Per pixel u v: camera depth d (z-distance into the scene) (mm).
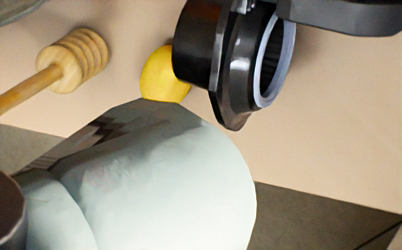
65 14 483
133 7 469
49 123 507
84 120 499
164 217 70
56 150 74
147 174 70
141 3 467
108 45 480
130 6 469
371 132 447
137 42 474
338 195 462
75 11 481
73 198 67
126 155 70
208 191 72
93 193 68
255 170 473
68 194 67
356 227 1501
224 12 386
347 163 456
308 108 454
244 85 402
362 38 434
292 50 432
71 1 480
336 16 369
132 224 68
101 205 67
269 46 431
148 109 76
